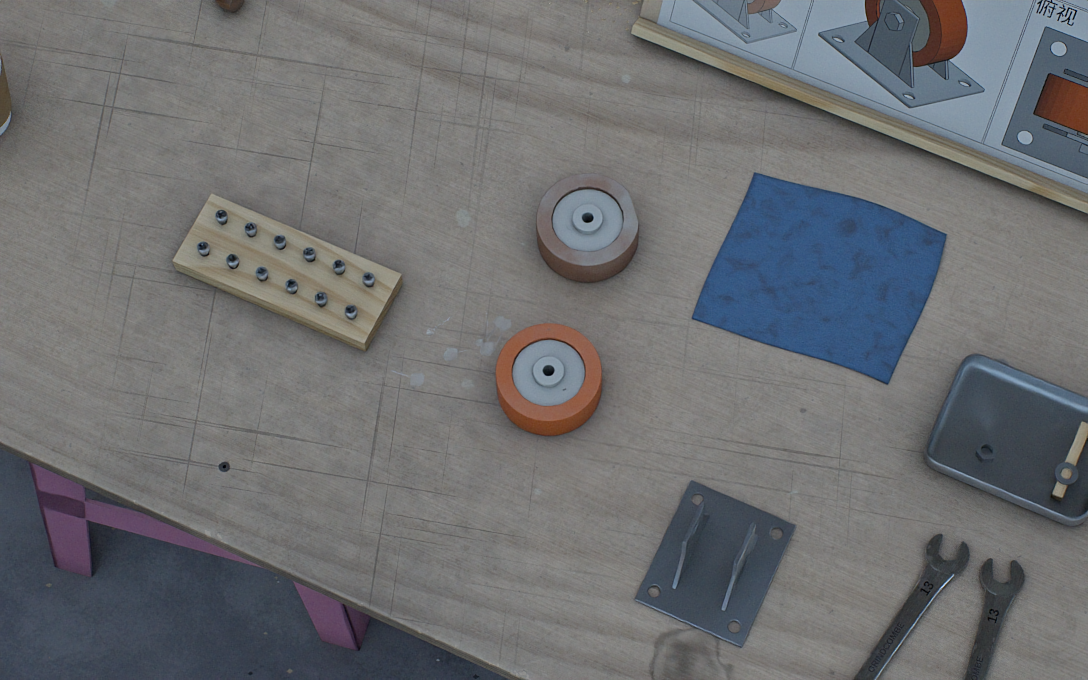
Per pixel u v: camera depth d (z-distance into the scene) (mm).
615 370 1794
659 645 1710
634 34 1895
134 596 2573
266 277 1805
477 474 1763
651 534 1743
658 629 1715
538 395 1758
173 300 1823
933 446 1761
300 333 1810
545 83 1891
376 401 1787
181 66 1903
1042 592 1721
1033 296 1812
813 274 1821
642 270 1826
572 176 1825
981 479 1737
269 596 2570
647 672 1702
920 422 1773
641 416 1779
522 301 1817
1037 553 1732
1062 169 1830
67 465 1771
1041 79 1797
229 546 1747
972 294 1813
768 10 1854
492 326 1810
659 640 1711
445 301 1818
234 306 1820
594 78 1892
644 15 1899
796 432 1772
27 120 1886
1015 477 1751
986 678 1697
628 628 1715
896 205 1844
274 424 1781
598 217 1808
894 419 1775
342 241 1840
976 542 1736
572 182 1823
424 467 1766
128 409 1788
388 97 1889
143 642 2553
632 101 1883
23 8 1926
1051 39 1777
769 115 1877
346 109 1885
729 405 1781
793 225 1838
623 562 1735
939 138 1852
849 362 1792
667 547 1735
